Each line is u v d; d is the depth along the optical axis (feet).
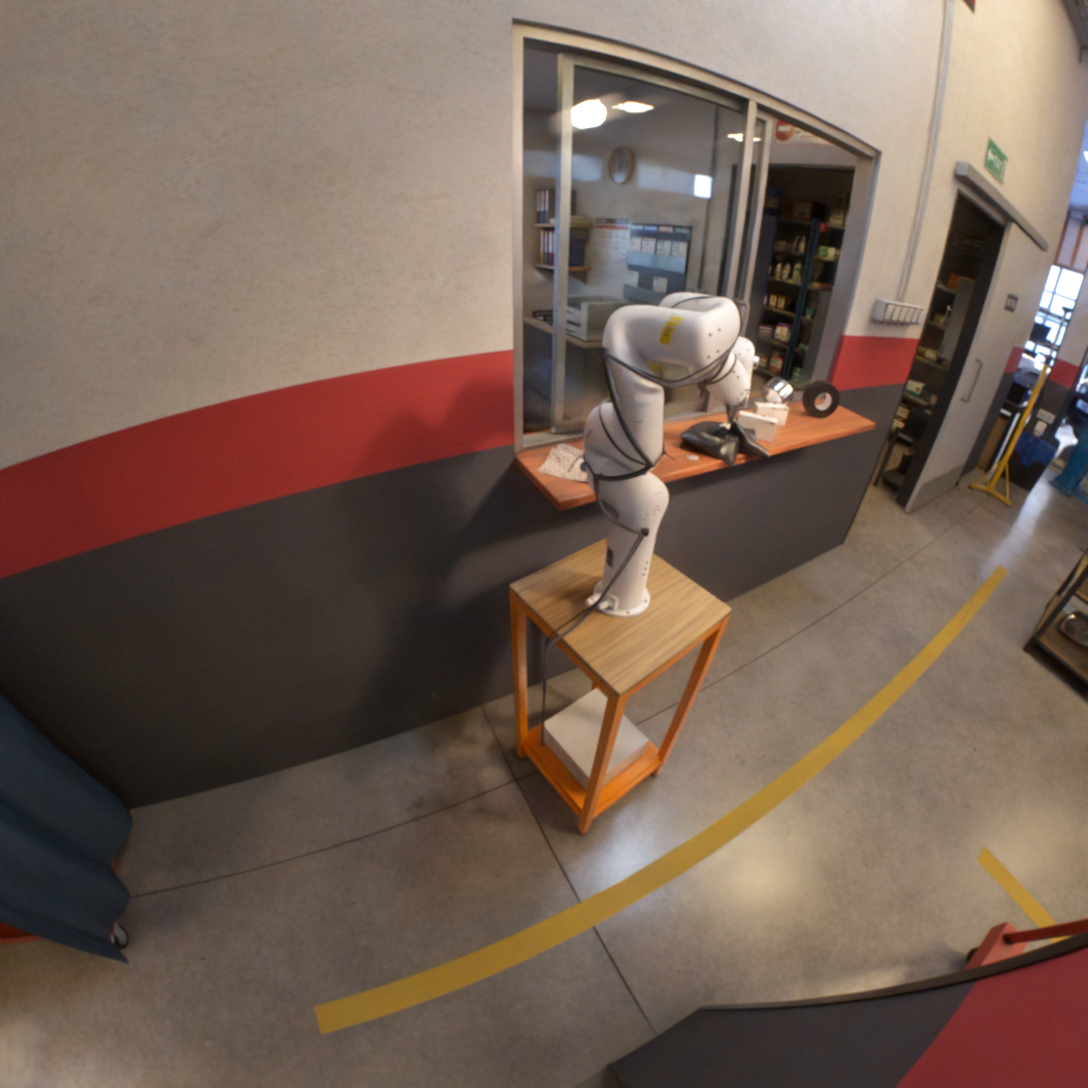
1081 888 2.717
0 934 2.065
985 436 10.727
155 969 2.650
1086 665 4.924
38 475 2.116
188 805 4.134
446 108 2.171
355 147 2.105
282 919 3.352
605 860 4.068
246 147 1.842
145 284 1.970
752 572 7.013
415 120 2.147
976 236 9.211
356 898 3.637
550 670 5.862
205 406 2.518
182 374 2.345
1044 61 3.634
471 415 3.455
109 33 1.124
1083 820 3.347
